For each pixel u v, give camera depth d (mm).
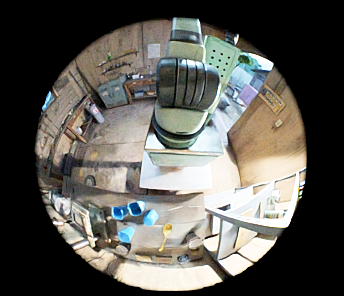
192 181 420
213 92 101
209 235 472
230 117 1992
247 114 937
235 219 192
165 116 170
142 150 1365
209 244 349
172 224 347
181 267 153
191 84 95
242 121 1106
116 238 253
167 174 429
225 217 257
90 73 714
